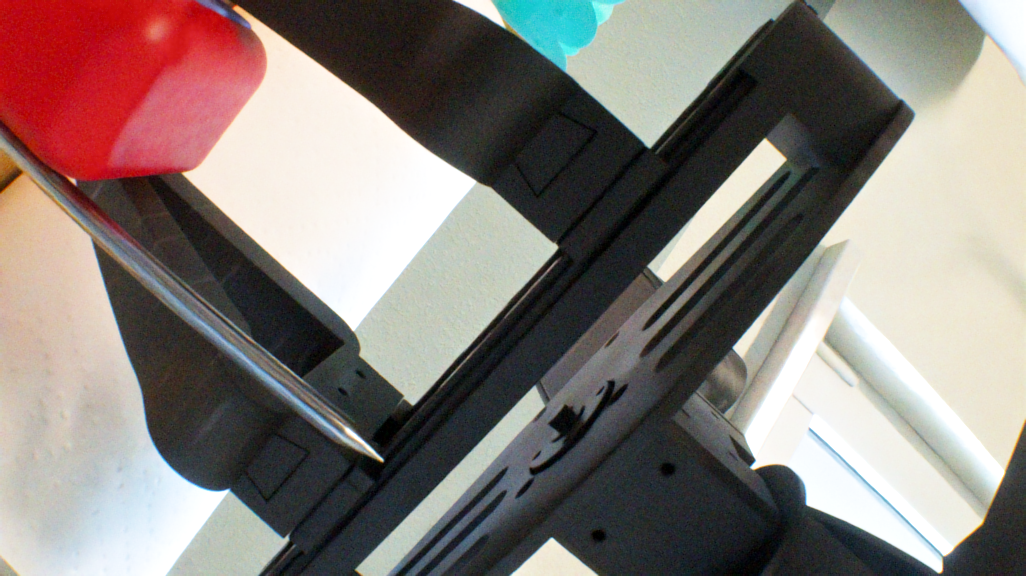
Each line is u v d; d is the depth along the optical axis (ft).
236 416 0.388
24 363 0.625
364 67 0.386
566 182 0.383
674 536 0.432
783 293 2.743
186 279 0.413
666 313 0.483
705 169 0.382
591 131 0.379
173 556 0.776
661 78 2.754
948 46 3.407
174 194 0.473
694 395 0.555
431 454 0.414
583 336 0.773
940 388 2.930
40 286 0.662
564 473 0.401
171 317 0.413
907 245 3.009
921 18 3.375
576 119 0.379
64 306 0.664
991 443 2.989
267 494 0.420
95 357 0.667
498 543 0.401
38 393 0.623
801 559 0.449
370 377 0.520
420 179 1.012
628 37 2.745
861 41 3.170
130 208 0.419
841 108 0.372
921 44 3.326
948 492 3.116
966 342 3.033
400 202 0.986
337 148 0.891
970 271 3.124
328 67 0.390
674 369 0.379
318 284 0.882
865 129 0.372
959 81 3.376
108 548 0.666
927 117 3.222
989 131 3.383
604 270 0.393
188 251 0.436
